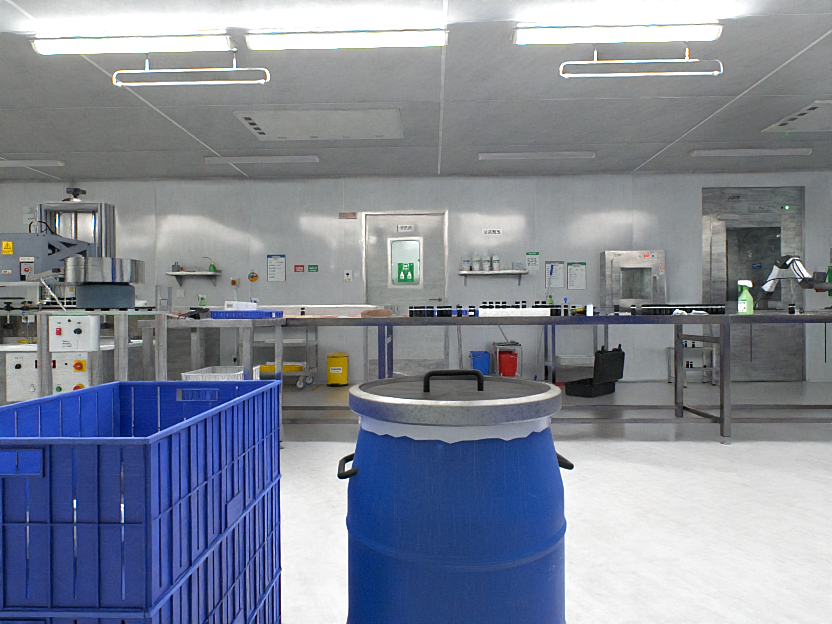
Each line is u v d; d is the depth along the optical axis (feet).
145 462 2.297
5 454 3.112
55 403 3.527
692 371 20.836
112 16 9.750
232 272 21.313
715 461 9.806
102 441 2.281
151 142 16.905
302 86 12.827
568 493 8.140
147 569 2.298
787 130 16.030
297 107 14.132
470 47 10.999
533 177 20.974
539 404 2.748
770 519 7.067
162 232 21.382
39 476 2.296
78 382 9.097
